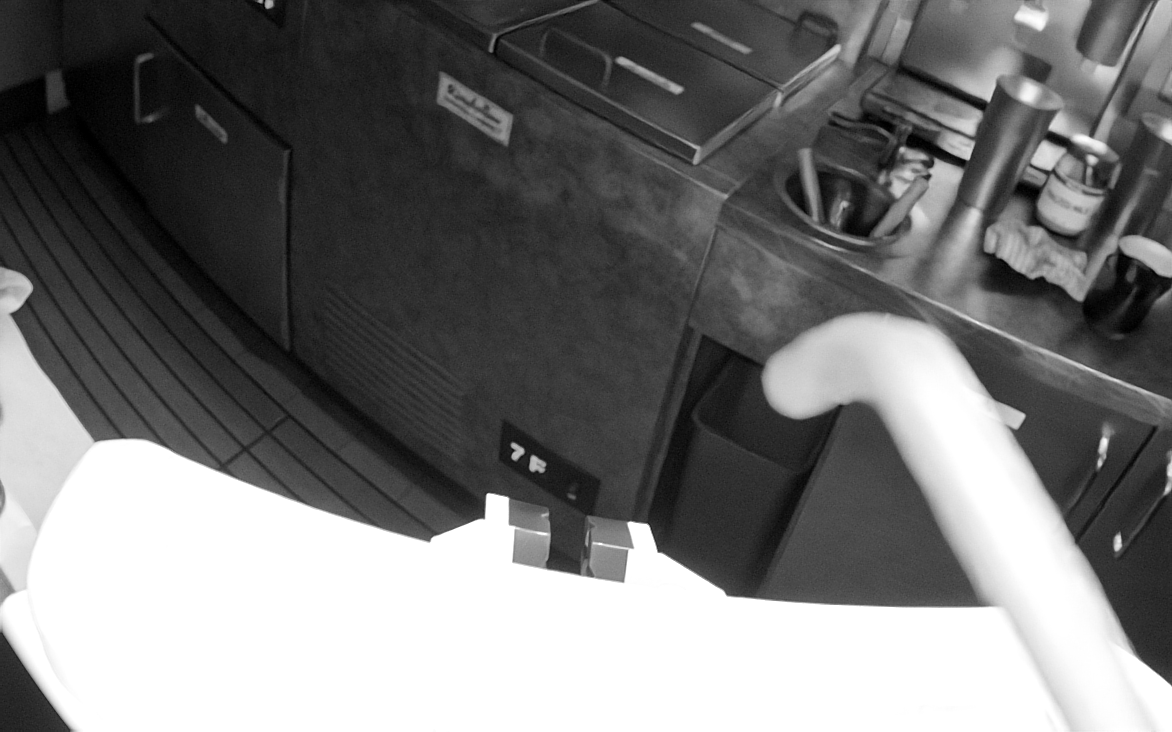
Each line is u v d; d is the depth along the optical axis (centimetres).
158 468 9.3
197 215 128.8
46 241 112.9
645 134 108.6
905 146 138.3
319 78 115.4
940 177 134.7
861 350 6.2
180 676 5.3
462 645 9.8
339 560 10.3
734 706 11.1
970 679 13.5
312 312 127.0
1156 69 163.3
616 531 17.5
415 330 121.6
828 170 122.6
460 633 10.1
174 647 5.7
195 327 128.4
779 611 14.5
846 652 13.6
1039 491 107.6
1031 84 133.1
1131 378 102.4
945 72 155.7
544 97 107.9
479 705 8.7
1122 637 111.3
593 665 10.7
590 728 7.8
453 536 14.1
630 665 11.1
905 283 104.1
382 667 8.5
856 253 105.8
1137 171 135.8
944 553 112.3
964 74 155.2
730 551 126.1
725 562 127.1
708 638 12.8
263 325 130.2
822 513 114.1
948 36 154.4
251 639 7.3
